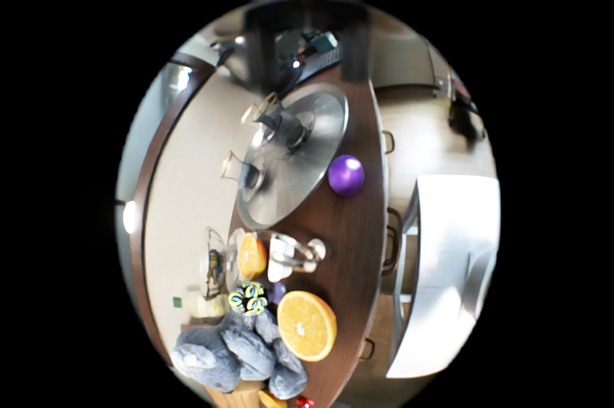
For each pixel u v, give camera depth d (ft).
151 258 0.543
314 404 0.280
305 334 0.349
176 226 0.843
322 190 0.606
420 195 0.628
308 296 0.381
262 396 0.346
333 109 0.670
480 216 0.252
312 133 0.732
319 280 0.510
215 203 1.217
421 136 2.344
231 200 1.379
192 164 0.956
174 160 0.770
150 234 0.564
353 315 0.388
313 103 0.819
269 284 0.691
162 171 0.665
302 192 0.666
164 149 0.637
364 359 0.673
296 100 1.009
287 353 0.436
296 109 0.951
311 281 0.532
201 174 1.057
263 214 0.853
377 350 1.941
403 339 0.461
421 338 0.375
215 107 1.039
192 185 0.982
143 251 0.454
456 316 0.234
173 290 0.718
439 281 0.434
